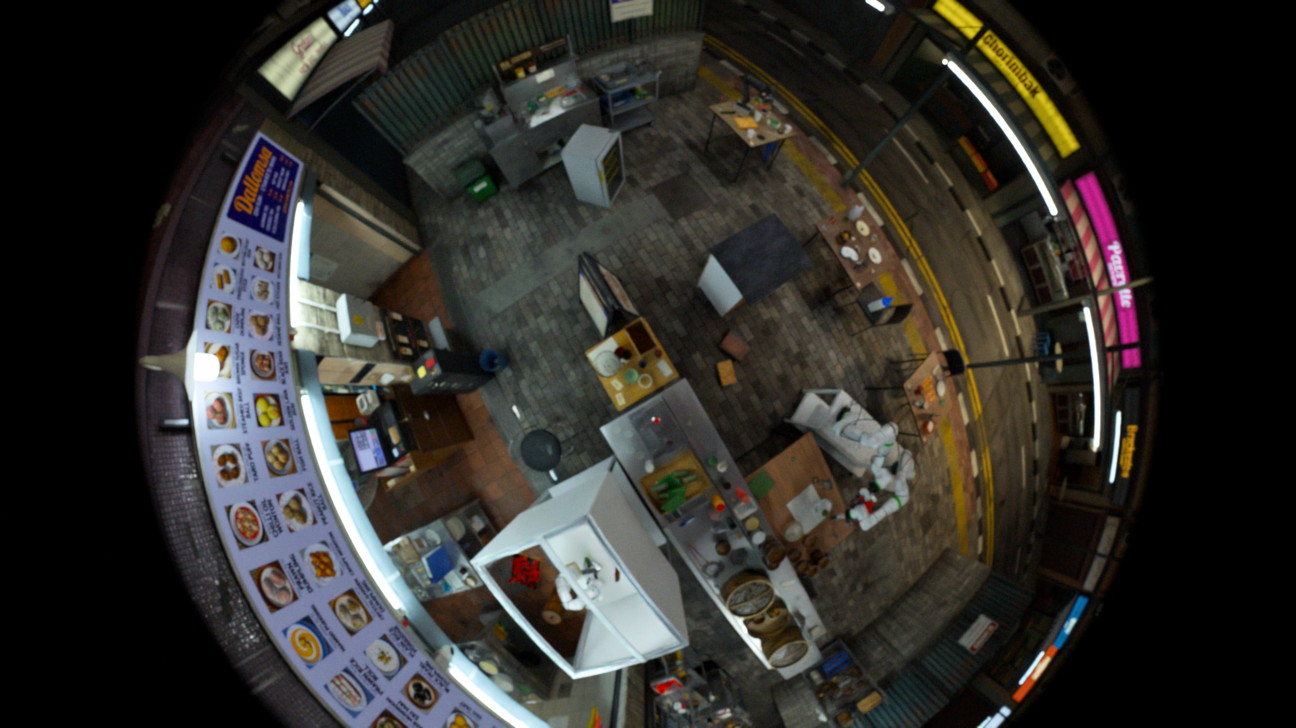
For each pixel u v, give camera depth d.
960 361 2.278
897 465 2.126
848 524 1.910
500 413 3.021
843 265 2.388
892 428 1.588
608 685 1.851
